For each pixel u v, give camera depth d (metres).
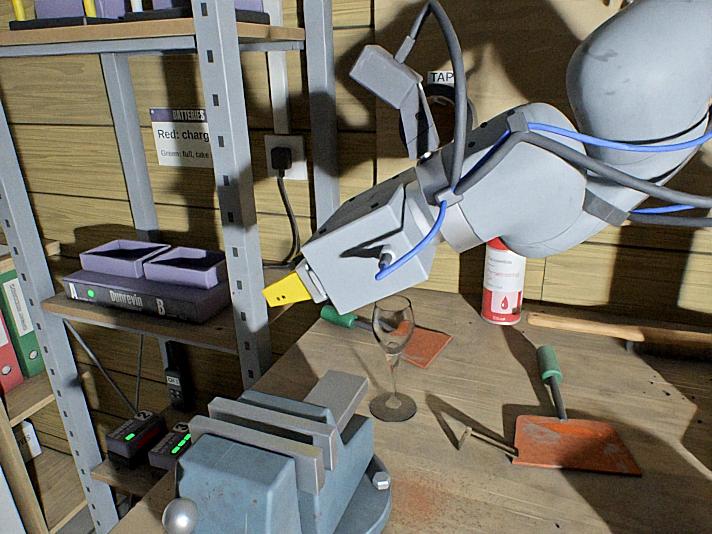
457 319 0.850
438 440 0.581
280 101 0.925
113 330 1.375
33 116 1.197
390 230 0.338
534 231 0.362
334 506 0.440
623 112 0.326
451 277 0.944
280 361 0.745
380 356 0.750
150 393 1.415
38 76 1.146
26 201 0.872
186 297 0.808
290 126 0.948
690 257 0.780
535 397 0.649
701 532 0.460
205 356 1.275
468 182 0.319
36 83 1.156
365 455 0.506
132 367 1.403
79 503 1.494
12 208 0.851
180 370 1.205
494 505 0.494
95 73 1.082
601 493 0.504
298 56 0.899
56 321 0.953
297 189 0.999
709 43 0.306
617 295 0.842
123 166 1.096
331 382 0.530
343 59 0.871
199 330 0.798
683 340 0.704
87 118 1.136
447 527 0.473
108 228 1.240
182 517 0.298
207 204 1.097
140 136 1.087
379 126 0.870
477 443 0.575
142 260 0.889
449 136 0.832
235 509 0.339
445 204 0.330
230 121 0.627
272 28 0.751
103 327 1.387
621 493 0.504
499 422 0.607
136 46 0.652
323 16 0.819
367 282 0.357
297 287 0.391
